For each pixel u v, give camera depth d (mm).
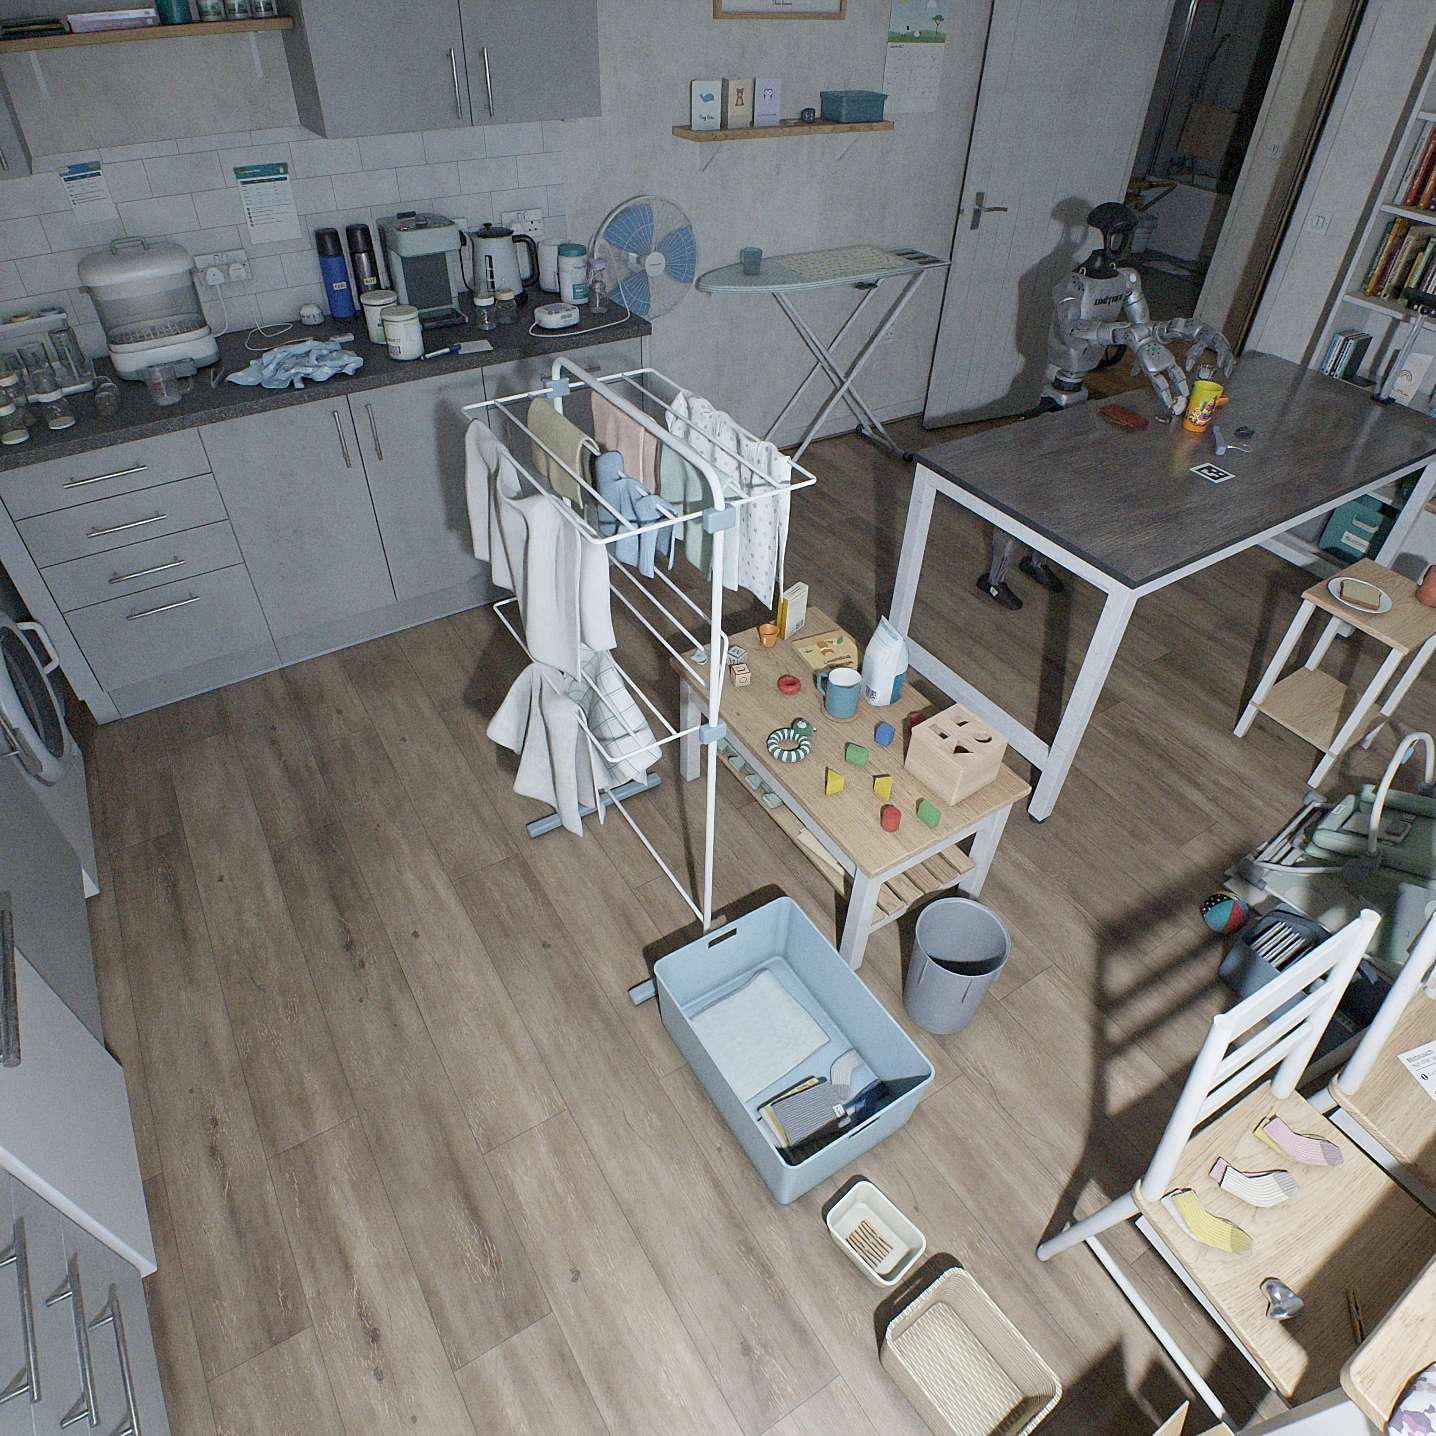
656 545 1454
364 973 2067
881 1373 1500
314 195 2589
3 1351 954
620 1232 1666
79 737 2627
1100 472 2298
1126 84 3632
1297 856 2322
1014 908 2256
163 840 2342
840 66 3231
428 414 2610
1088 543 2023
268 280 2657
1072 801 2540
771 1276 1615
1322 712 2648
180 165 2364
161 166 2341
